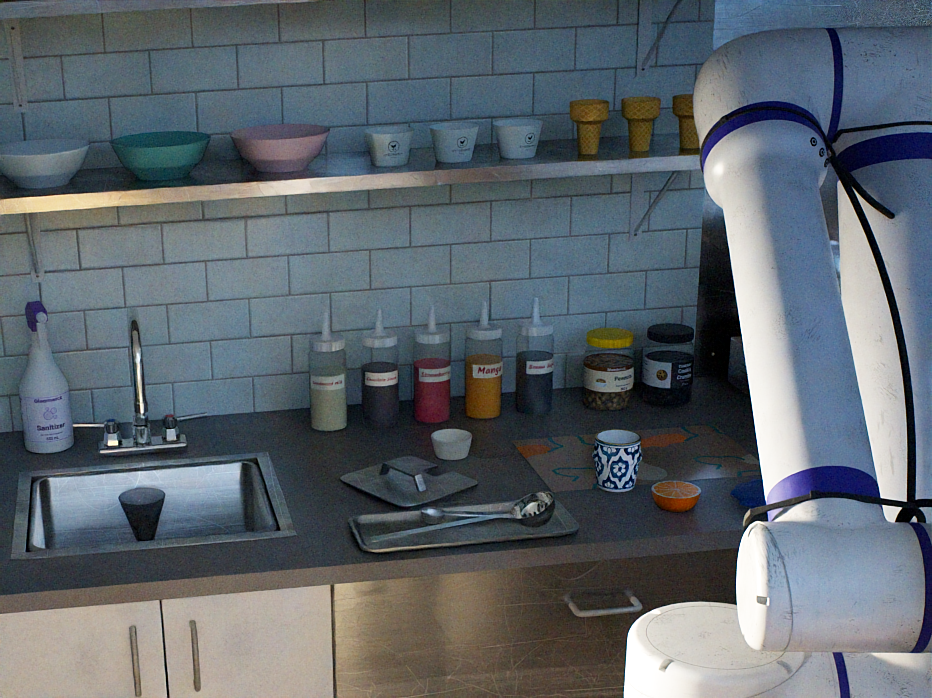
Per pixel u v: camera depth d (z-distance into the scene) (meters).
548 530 2.200
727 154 1.349
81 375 2.714
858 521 1.101
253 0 2.265
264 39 2.524
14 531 2.287
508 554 2.145
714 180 1.372
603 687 2.272
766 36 1.400
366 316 2.730
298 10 2.511
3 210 2.345
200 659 2.178
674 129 2.659
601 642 2.242
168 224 2.626
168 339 2.706
